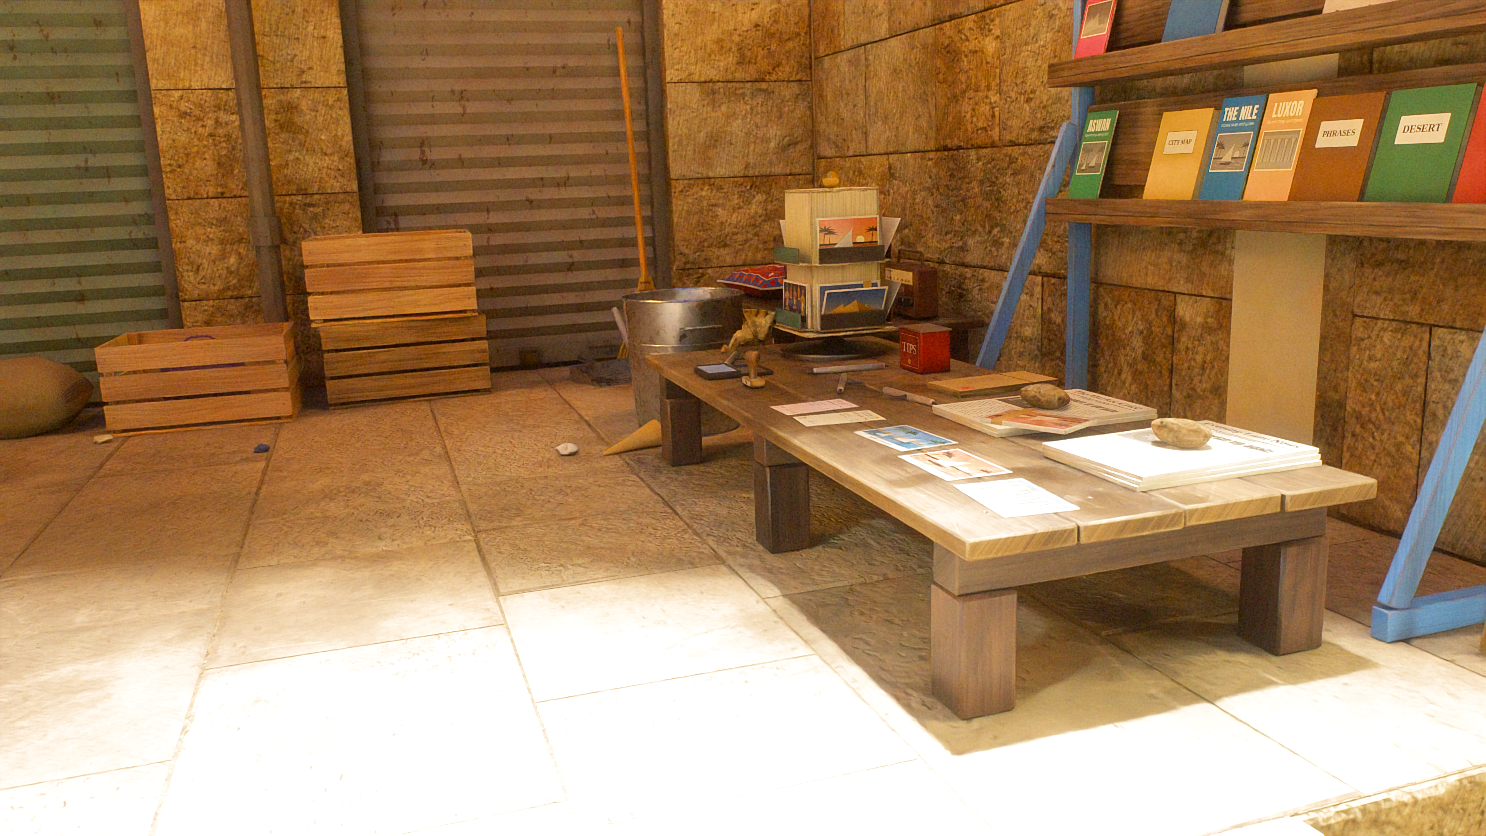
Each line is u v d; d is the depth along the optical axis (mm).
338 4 3743
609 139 4216
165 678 1600
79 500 2570
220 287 3777
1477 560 1850
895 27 3601
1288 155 2026
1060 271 2881
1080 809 1189
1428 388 1904
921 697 1456
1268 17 2082
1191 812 1176
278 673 1603
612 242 4286
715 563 2000
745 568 1959
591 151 4194
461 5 3968
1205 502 1390
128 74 3692
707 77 4154
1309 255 2113
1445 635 1578
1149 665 1533
